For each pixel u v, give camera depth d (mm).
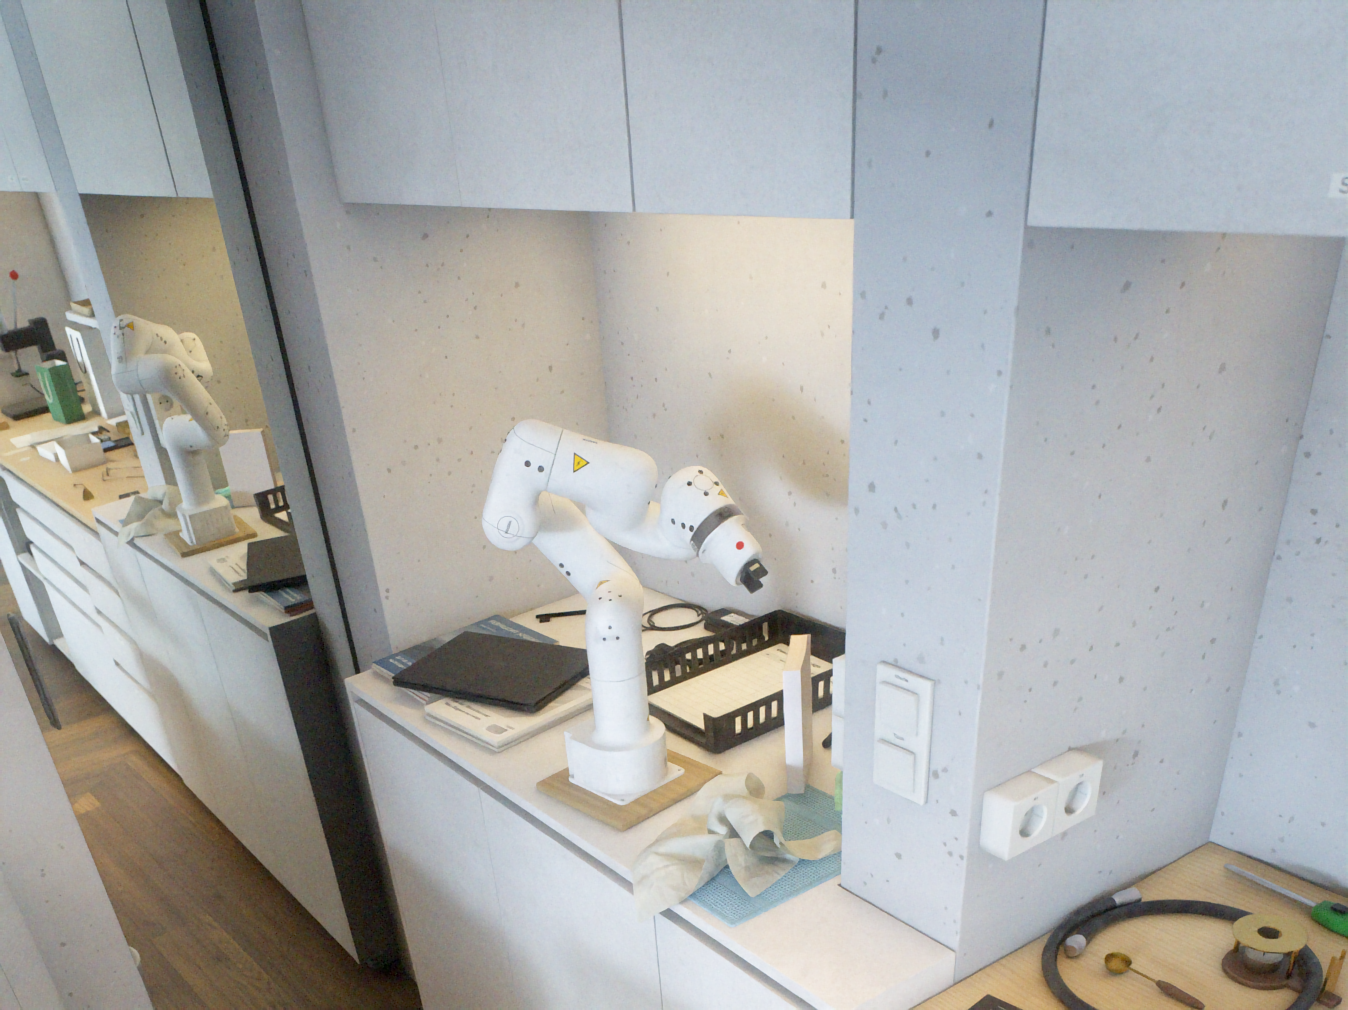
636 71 1351
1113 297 1144
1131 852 1612
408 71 1707
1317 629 1459
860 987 1484
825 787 1854
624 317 2279
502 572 2491
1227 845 1681
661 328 2206
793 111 1200
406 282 2135
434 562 2405
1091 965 1531
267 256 2171
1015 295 1085
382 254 2094
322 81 1908
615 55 1364
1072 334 1139
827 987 1492
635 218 2144
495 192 1652
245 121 2026
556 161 1522
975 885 1467
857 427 1298
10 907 2271
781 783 1880
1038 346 1125
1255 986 1455
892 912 1586
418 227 2104
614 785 1879
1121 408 1218
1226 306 1226
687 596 2474
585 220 2245
